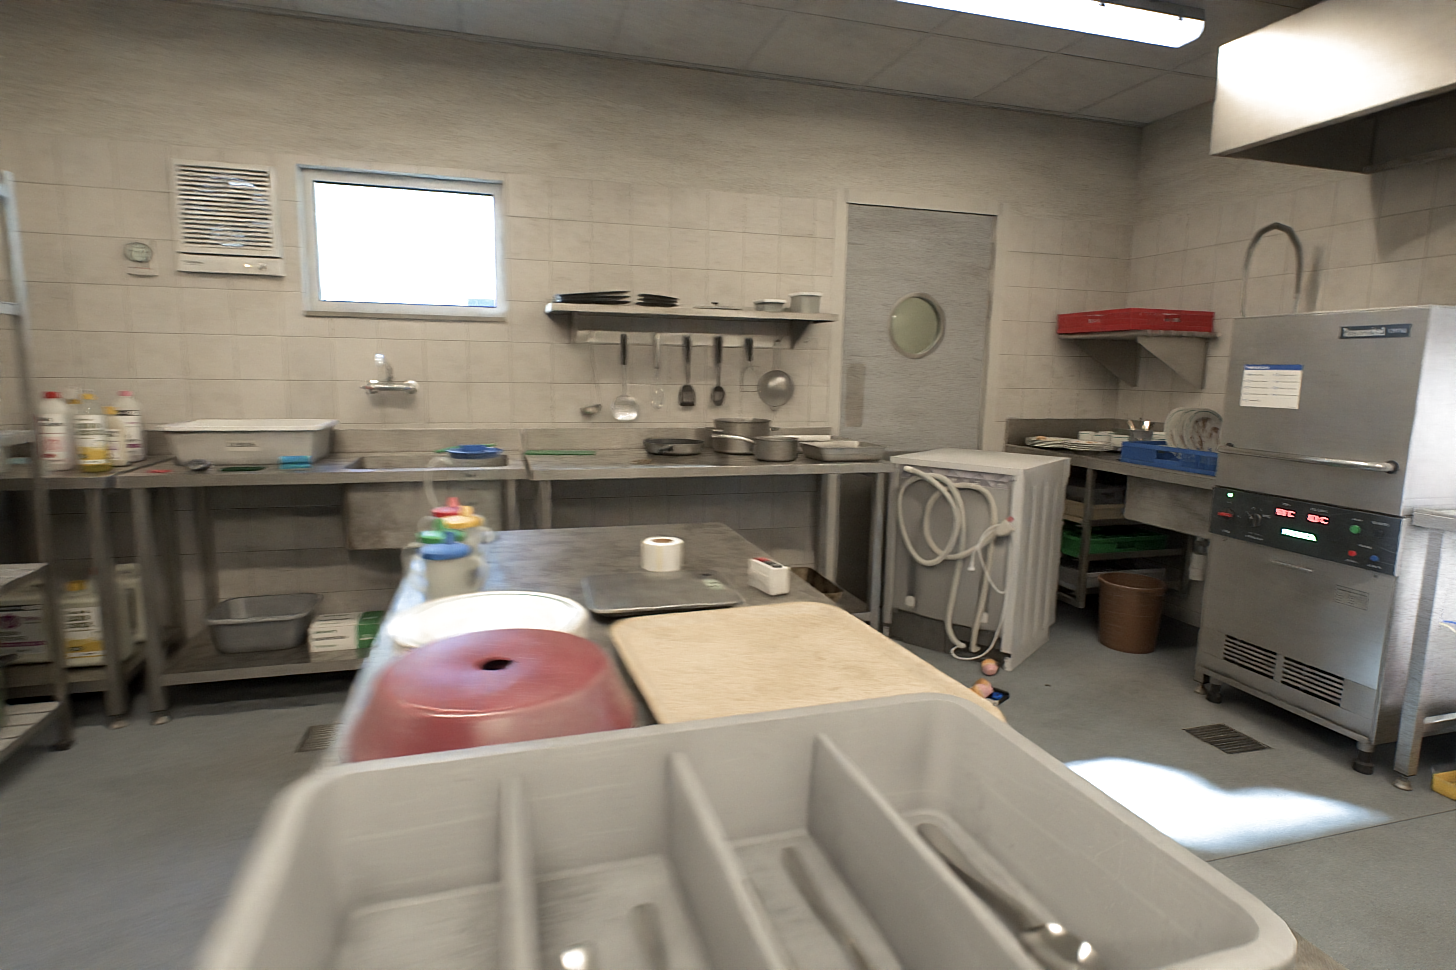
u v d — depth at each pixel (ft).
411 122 10.299
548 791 1.846
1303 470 8.404
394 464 10.374
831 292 12.322
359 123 10.130
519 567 4.731
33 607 8.727
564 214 11.012
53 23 9.095
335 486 10.672
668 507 12.065
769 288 12.025
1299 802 7.469
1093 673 10.614
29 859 6.295
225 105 9.687
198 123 9.635
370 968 1.561
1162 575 12.605
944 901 1.445
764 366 12.181
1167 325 11.941
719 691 2.919
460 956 1.597
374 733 2.112
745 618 3.754
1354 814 7.279
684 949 1.627
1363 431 7.809
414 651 2.476
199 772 7.668
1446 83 6.940
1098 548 12.153
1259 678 9.003
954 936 1.413
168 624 10.333
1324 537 8.211
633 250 11.356
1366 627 7.868
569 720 2.150
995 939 1.302
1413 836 6.944
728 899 1.440
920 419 13.098
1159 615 11.380
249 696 9.425
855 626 3.600
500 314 11.145
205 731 8.517
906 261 12.611
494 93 10.533
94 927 5.556
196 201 9.643
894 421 12.964
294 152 9.969
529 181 10.819
